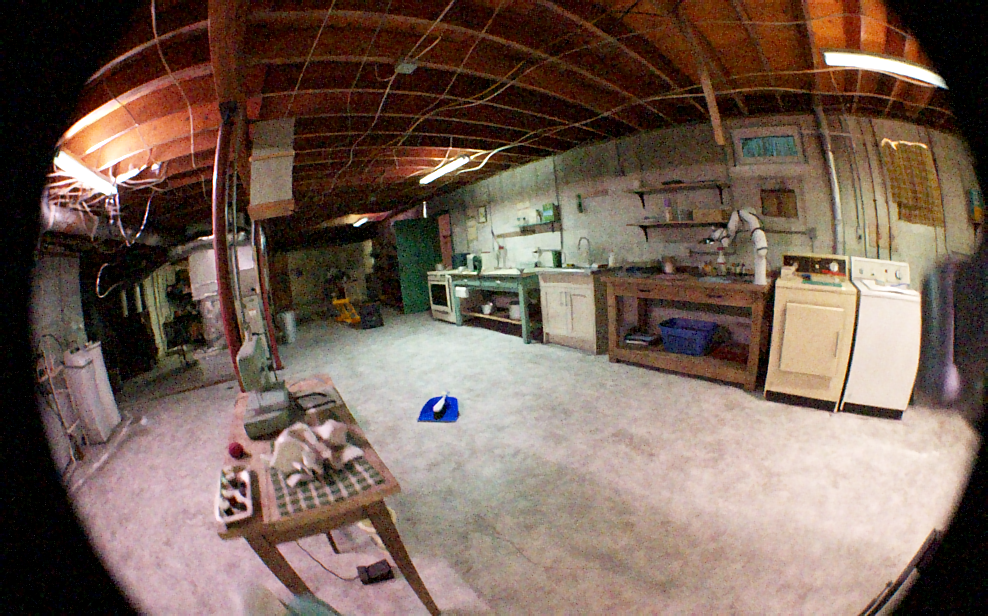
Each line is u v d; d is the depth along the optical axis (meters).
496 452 1.959
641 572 0.921
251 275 4.044
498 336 4.665
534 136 3.660
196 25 0.355
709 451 1.601
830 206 1.738
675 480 1.442
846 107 1.274
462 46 1.641
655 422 2.057
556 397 2.657
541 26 1.498
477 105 2.675
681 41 1.488
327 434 0.757
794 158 1.926
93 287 2.260
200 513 0.958
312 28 1.027
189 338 5.685
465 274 4.905
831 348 1.446
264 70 1.158
